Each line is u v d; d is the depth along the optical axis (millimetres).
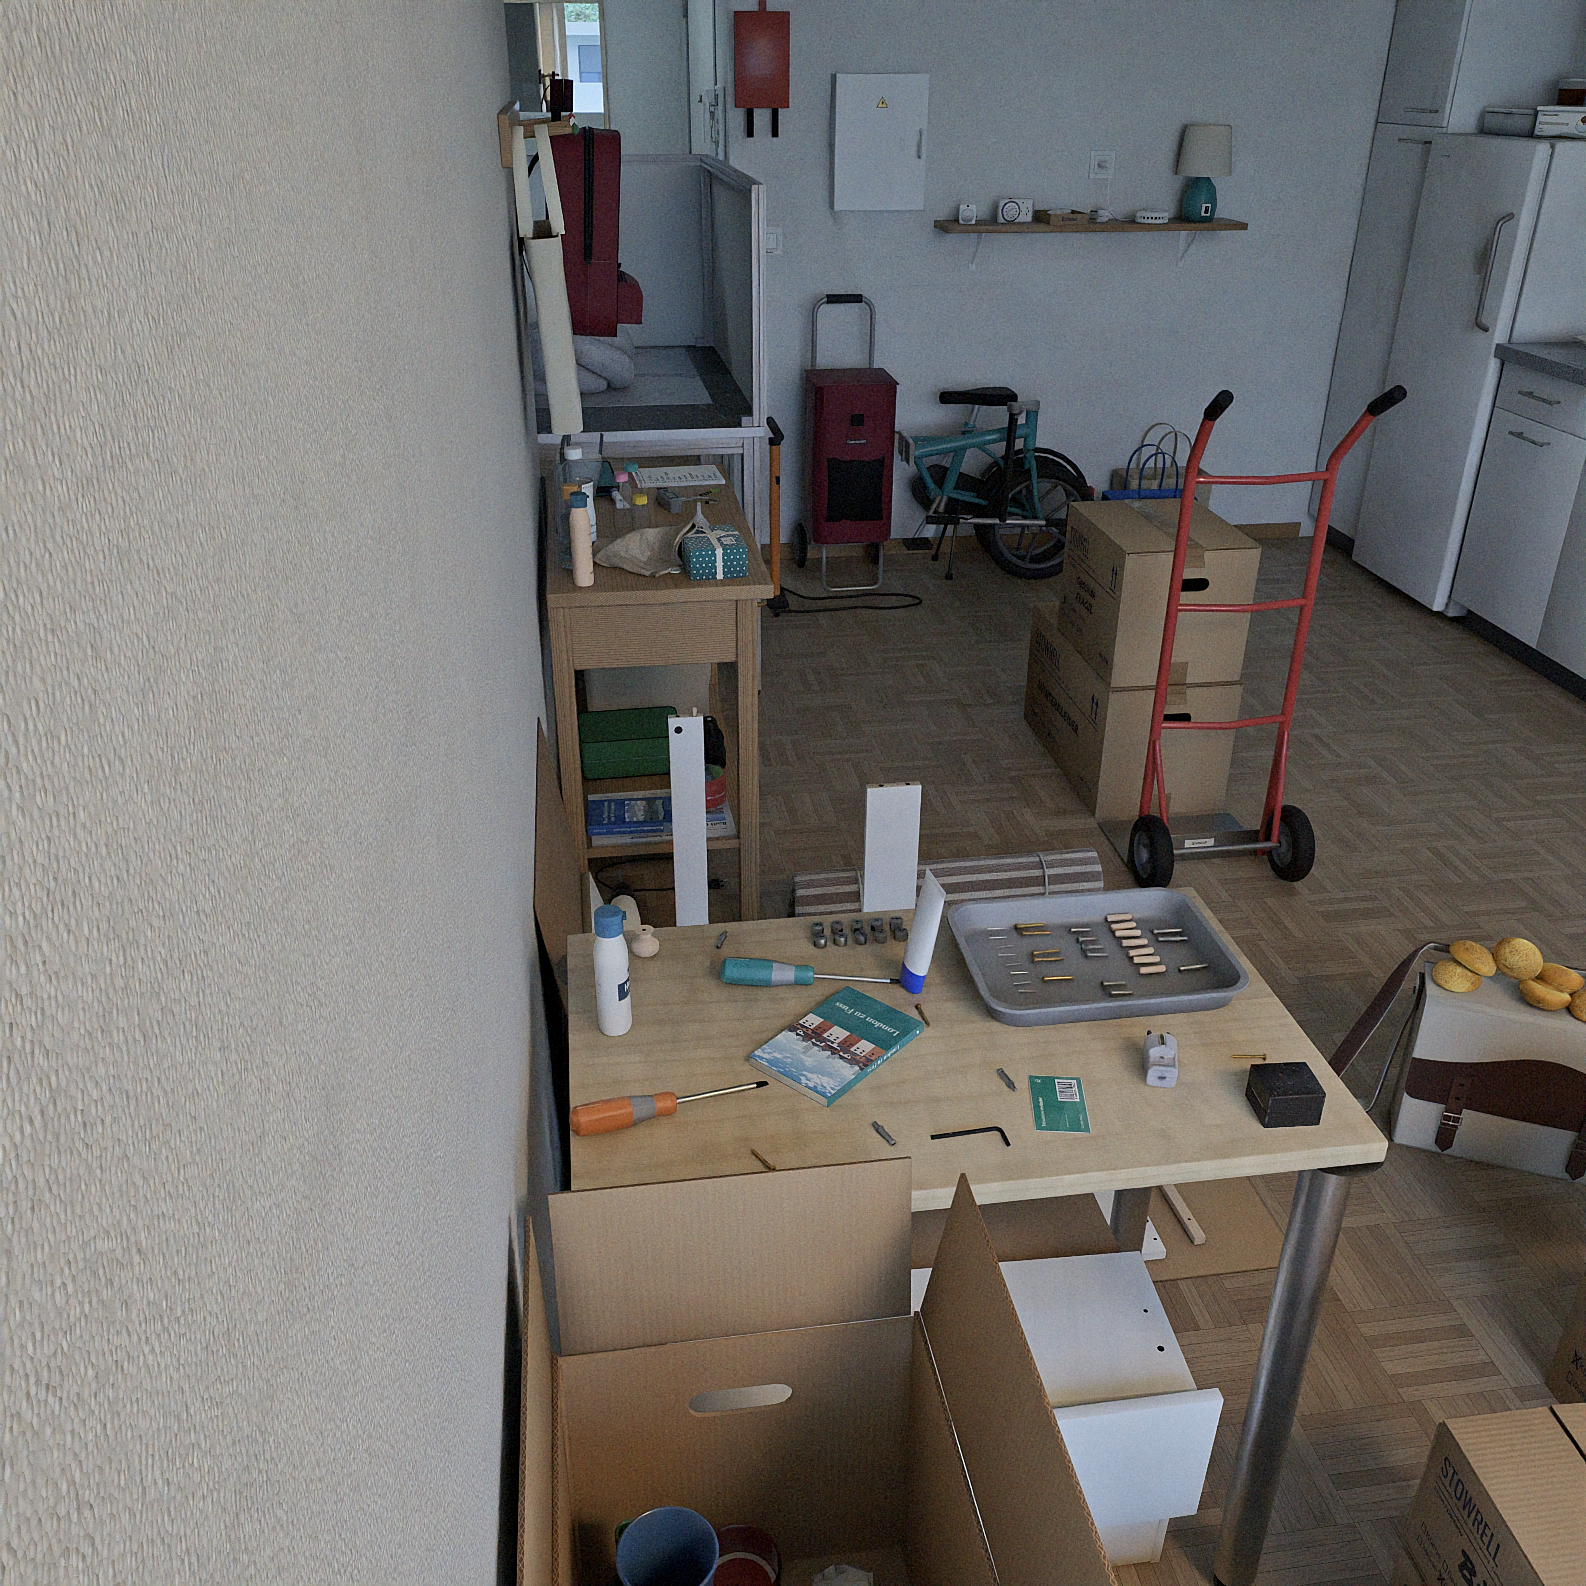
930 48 4538
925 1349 1215
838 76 4446
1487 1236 2237
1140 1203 1947
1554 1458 1421
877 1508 1361
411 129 934
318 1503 415
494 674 1390
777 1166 1332
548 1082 1935
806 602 4819
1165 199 4862
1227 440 5294
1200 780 3460
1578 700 4118
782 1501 1335
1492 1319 2090
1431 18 4499
